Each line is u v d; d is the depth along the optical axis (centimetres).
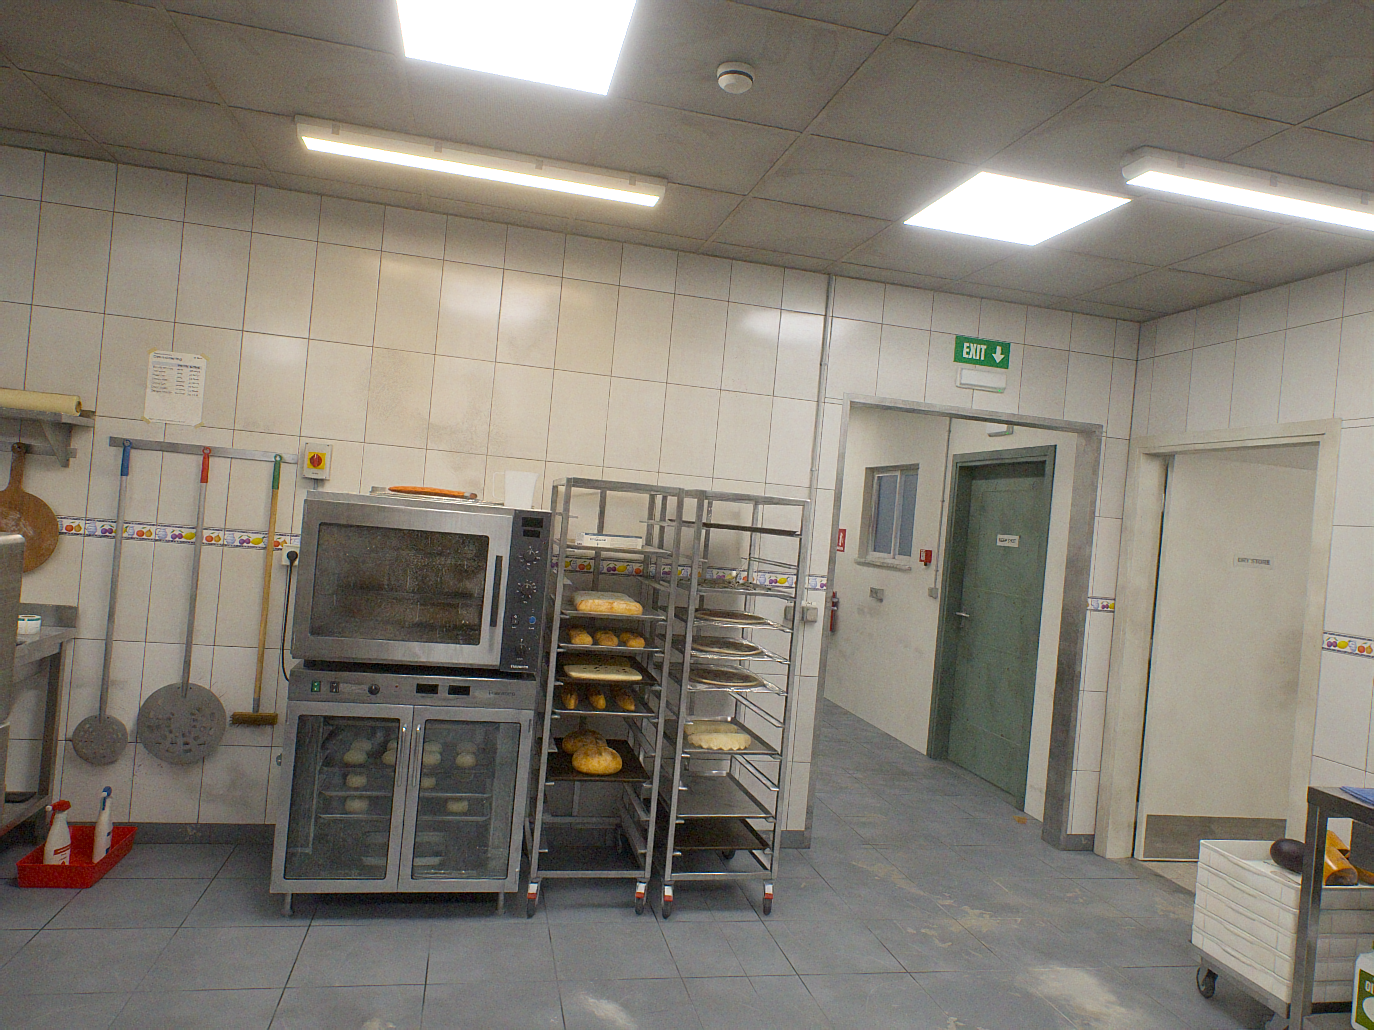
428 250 393.7
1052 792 475.8
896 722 695.4
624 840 401.8
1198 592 465.6
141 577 371.4
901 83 245.5
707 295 421.2
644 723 406.9
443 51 250.3
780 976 310.6
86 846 363.1
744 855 420.5
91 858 354.6
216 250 375.4
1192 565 464.7
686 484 420.6
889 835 466.9
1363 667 338.9
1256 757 473.3
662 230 390.2
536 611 329.4
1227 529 468.2
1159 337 457.5
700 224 377.7
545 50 244.6
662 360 417.1
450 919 330.7
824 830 465.6
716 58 240.9
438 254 394.6
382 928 319.4
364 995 276.2
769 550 430.0
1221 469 467.0
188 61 270.8
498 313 400.6
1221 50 216.3
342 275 386.2
